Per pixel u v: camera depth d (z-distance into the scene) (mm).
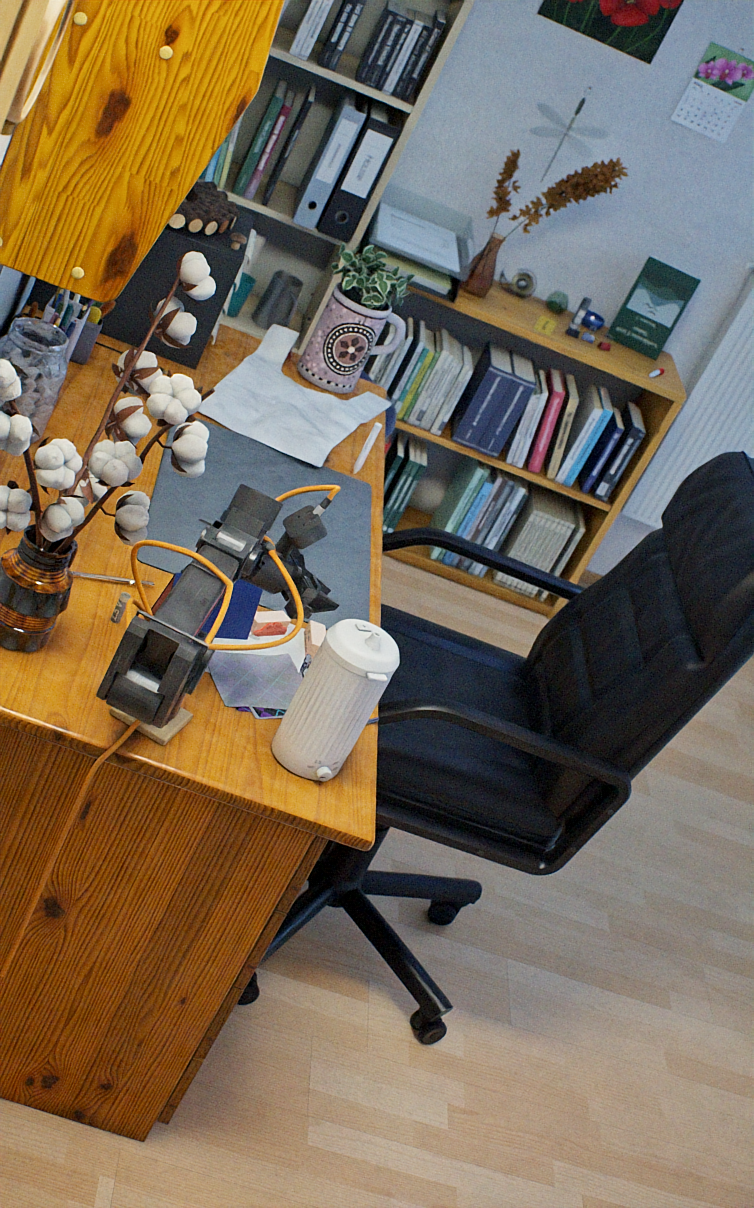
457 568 4717
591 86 4314
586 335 4453
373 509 3149
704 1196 3114
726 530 2806
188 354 3312
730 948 3819
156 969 2499
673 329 4516
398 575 4624
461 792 2847
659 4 4194
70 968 2501
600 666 2939
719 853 4132
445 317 4619
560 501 4739
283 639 2103
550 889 3729
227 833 2366
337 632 2304
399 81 4043
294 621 2714
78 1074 2617
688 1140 3228
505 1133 3049
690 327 4650
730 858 4134
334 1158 2836
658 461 4758
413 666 3081
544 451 4530
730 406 4669
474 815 2862
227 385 3302
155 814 2351
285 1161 2787
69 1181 2573
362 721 2352
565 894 3736
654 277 4455
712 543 2814
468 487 4590
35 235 2056
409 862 3604
